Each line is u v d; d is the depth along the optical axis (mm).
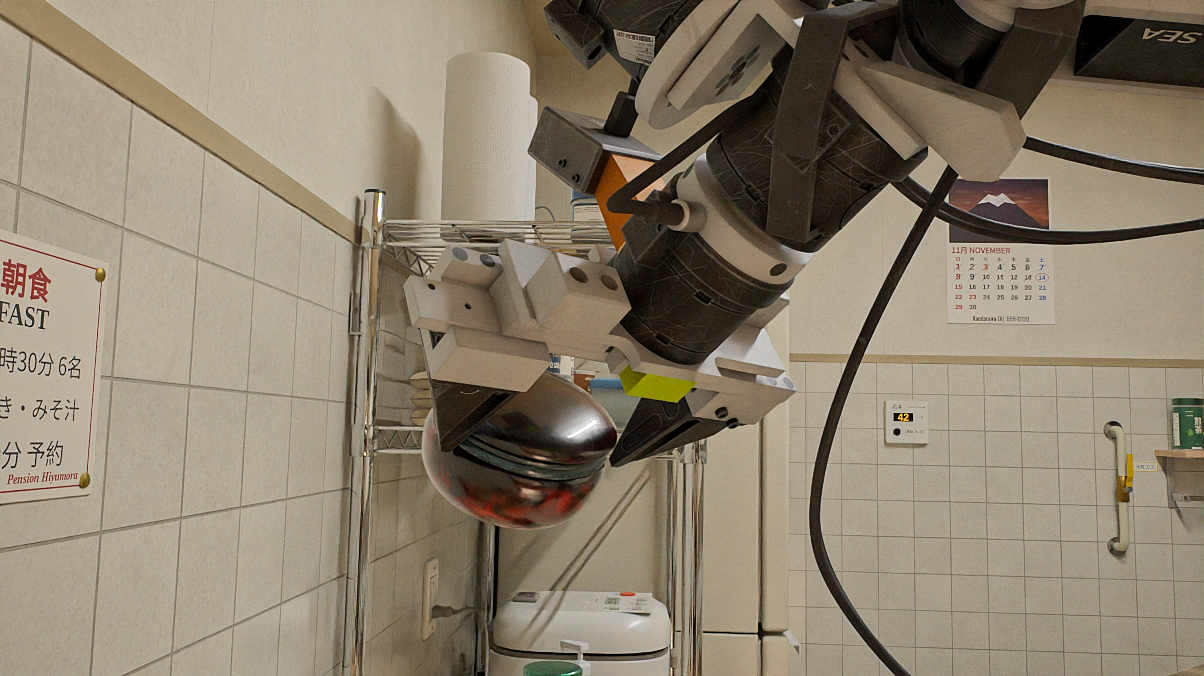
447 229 1134
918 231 350
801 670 2493
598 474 425
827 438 376
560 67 2697
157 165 640
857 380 2562
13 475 497
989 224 431
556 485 401
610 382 1070
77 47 545
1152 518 2485
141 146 620
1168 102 2595
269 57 824
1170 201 2567
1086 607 2471
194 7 688
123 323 602
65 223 541
